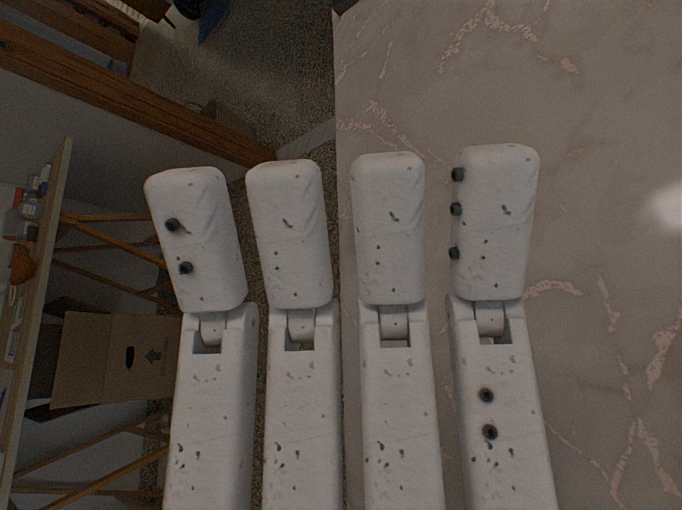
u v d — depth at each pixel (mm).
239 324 81
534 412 69
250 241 1793
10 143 1476
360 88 351
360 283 75
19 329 1297
